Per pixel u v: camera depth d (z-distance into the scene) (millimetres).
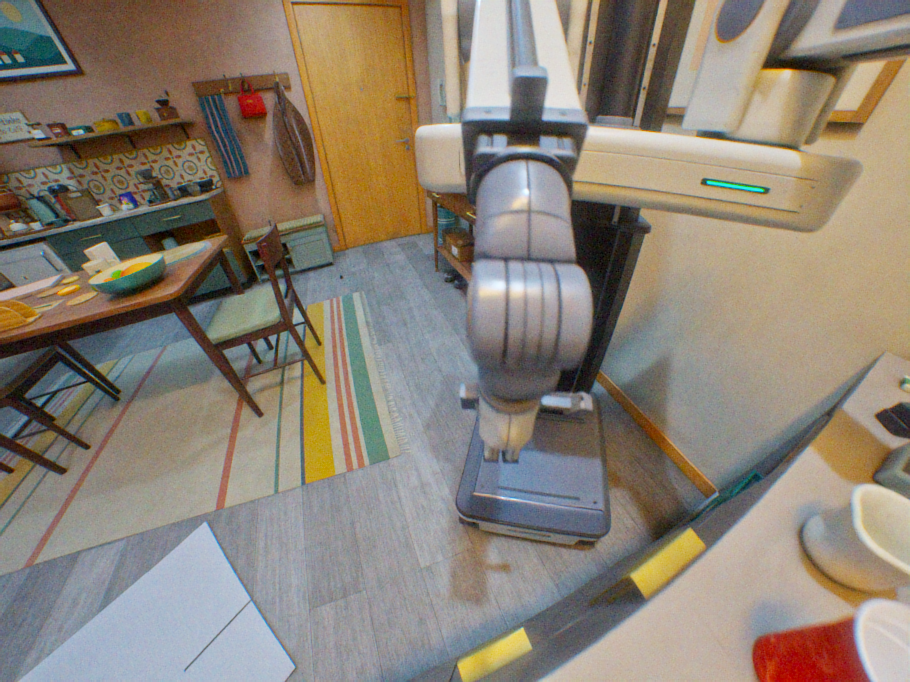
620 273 603
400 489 1044
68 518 854
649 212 906
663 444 1096
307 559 833
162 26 1406
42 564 730
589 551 842
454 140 318
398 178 2734
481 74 184
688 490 963
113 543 808
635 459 1090
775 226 285
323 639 665
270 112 1962
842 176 230
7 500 884
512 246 163
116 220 1627
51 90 1340
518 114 160
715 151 256
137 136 1675
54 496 915
